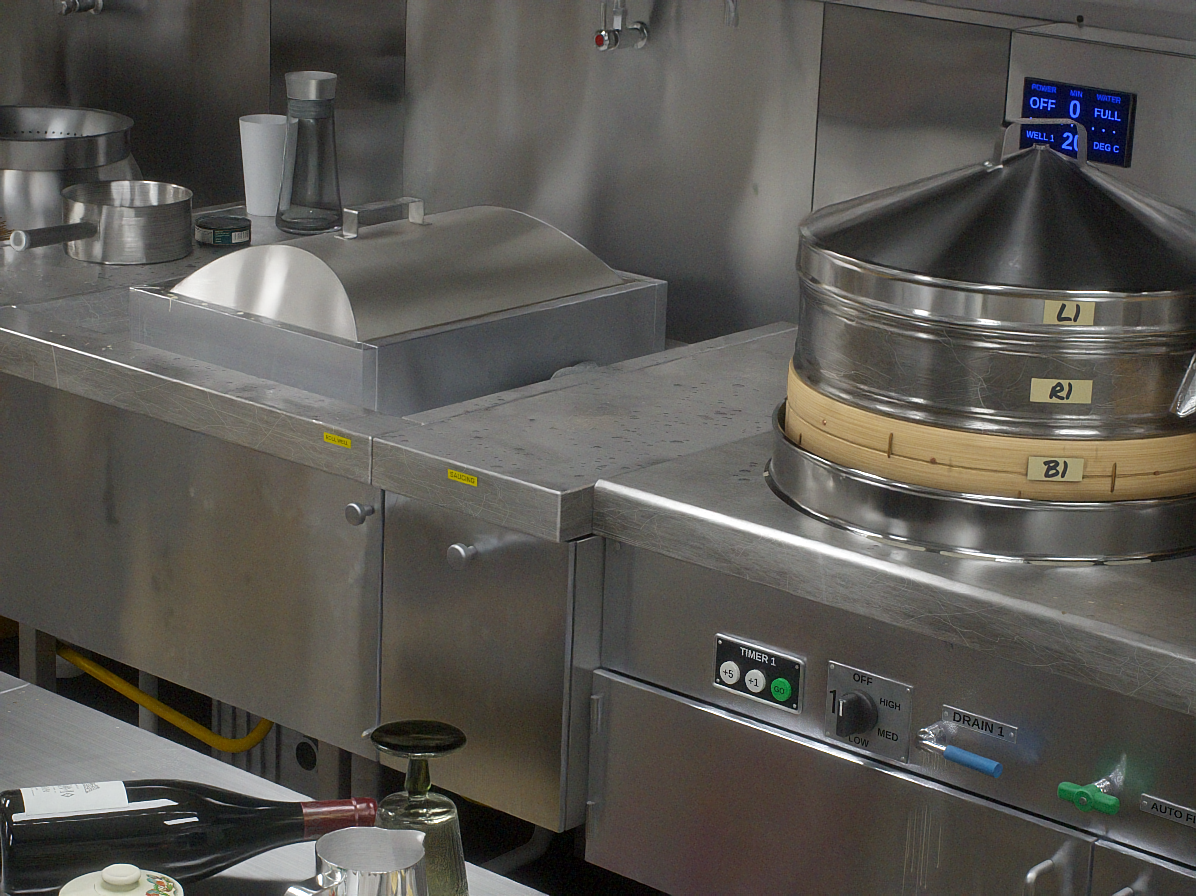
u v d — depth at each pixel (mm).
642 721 3378
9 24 5141
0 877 2238
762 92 4089
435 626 3511
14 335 3908
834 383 3239
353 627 3607
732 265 4180
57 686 4880
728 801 3313
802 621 3216
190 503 3767
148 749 2538
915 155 3941
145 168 4977
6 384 3975
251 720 4153
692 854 3366
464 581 3466
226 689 3791
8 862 2189
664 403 3692
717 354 3941
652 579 3350
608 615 3406
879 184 3988
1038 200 3205
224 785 2469
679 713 3339
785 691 3238
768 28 4063
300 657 3682
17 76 5153
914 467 3165
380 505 3539
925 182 3320
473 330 3855
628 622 3387
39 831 2196
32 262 4302
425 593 3513
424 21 4488
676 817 3371
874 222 3246
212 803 2247
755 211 4136
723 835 3329
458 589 3475
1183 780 2933
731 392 3756
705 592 3301
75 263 4307
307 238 3958
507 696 3453
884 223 3234
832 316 3228
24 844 2190
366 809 2296
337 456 3538
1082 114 3753
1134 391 3119
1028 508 3119
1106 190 3245
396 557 3536
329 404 3625
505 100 4408
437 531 3481
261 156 4641
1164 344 3116
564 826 3451
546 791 3442
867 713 3163
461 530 3455
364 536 3566
